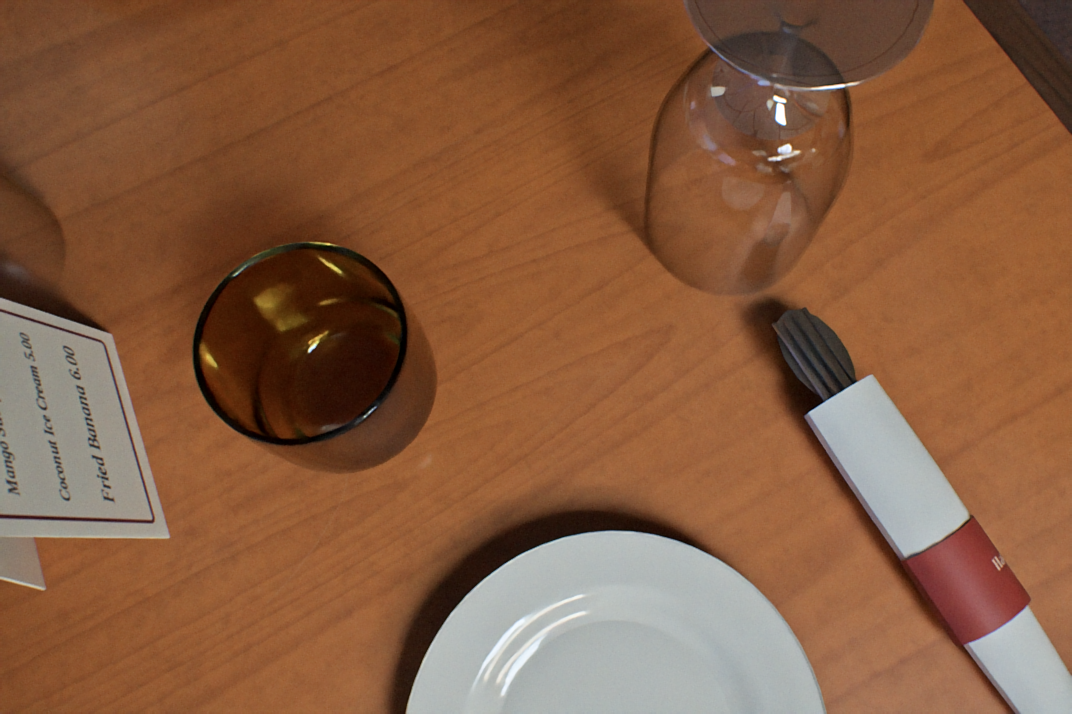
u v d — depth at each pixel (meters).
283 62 0.447
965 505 0.378
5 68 0.447
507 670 0.349
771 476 0.382
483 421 0.391
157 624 0.366
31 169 0.430
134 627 0.366
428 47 0.449
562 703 0.347
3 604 0.369
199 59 0.448
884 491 0.354
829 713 0.354
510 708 0.347
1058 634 0.362
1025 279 0.409
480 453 0.386
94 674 0.360
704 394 0.394
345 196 0.424
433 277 0.411
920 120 0.434
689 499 0.380
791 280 0.410
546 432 0.389
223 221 0.421
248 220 0.421
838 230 0.417
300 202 0.423
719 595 0.350
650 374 0.397
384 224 0.420
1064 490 0.380
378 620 0.366
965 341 0.400
